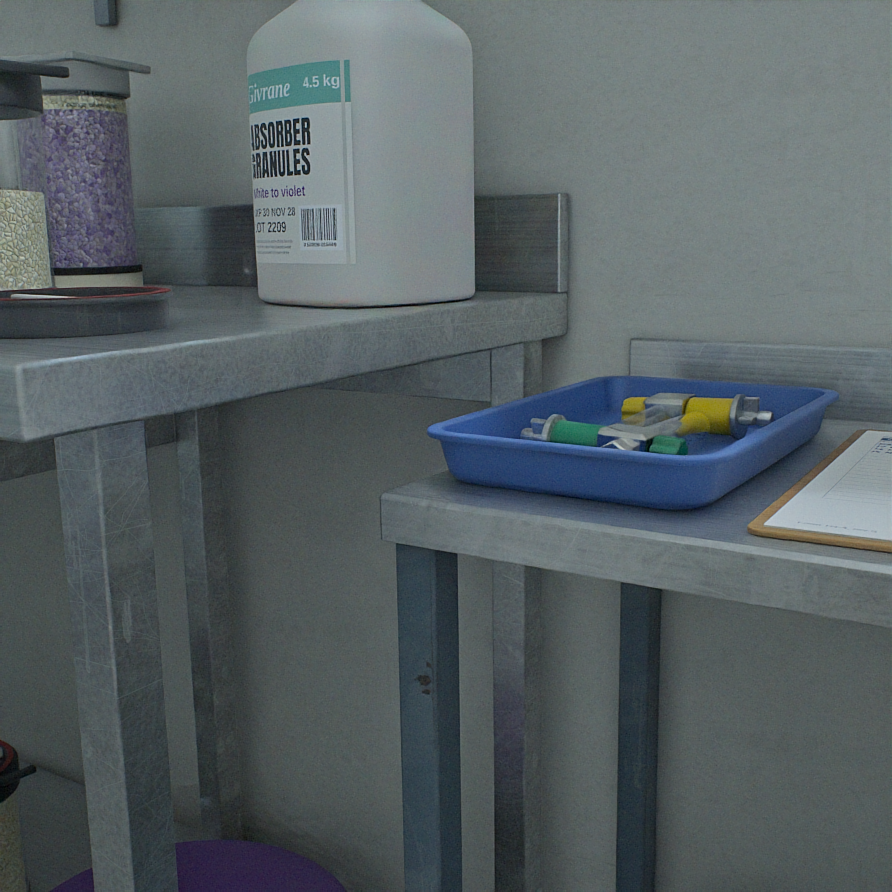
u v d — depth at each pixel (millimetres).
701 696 1018
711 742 1021
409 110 836
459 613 1155
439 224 874
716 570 562
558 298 1000
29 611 1577
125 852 635
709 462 596
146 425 1207
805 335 908
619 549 590
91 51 1307
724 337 946
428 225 865
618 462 623
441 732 701
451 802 720
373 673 1236
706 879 1050
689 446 788
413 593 686
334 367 733
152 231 1274
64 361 549
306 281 863
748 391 861
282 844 1370
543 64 993
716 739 1018
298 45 827
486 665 1148
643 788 1030
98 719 627
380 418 1167
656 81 939
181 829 1411
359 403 1179
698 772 1034
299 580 1274
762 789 1001
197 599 1275
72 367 553
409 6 850
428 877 721
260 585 1310
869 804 949
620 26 948
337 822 1310
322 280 852
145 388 595
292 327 697
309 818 1335
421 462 1147
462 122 881
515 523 624
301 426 1230
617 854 1058
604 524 597
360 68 812
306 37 820
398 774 1243
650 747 1029
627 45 947
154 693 638
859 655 931
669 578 577
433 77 849
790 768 983
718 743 1017
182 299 1002
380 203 835
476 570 1133
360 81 813
